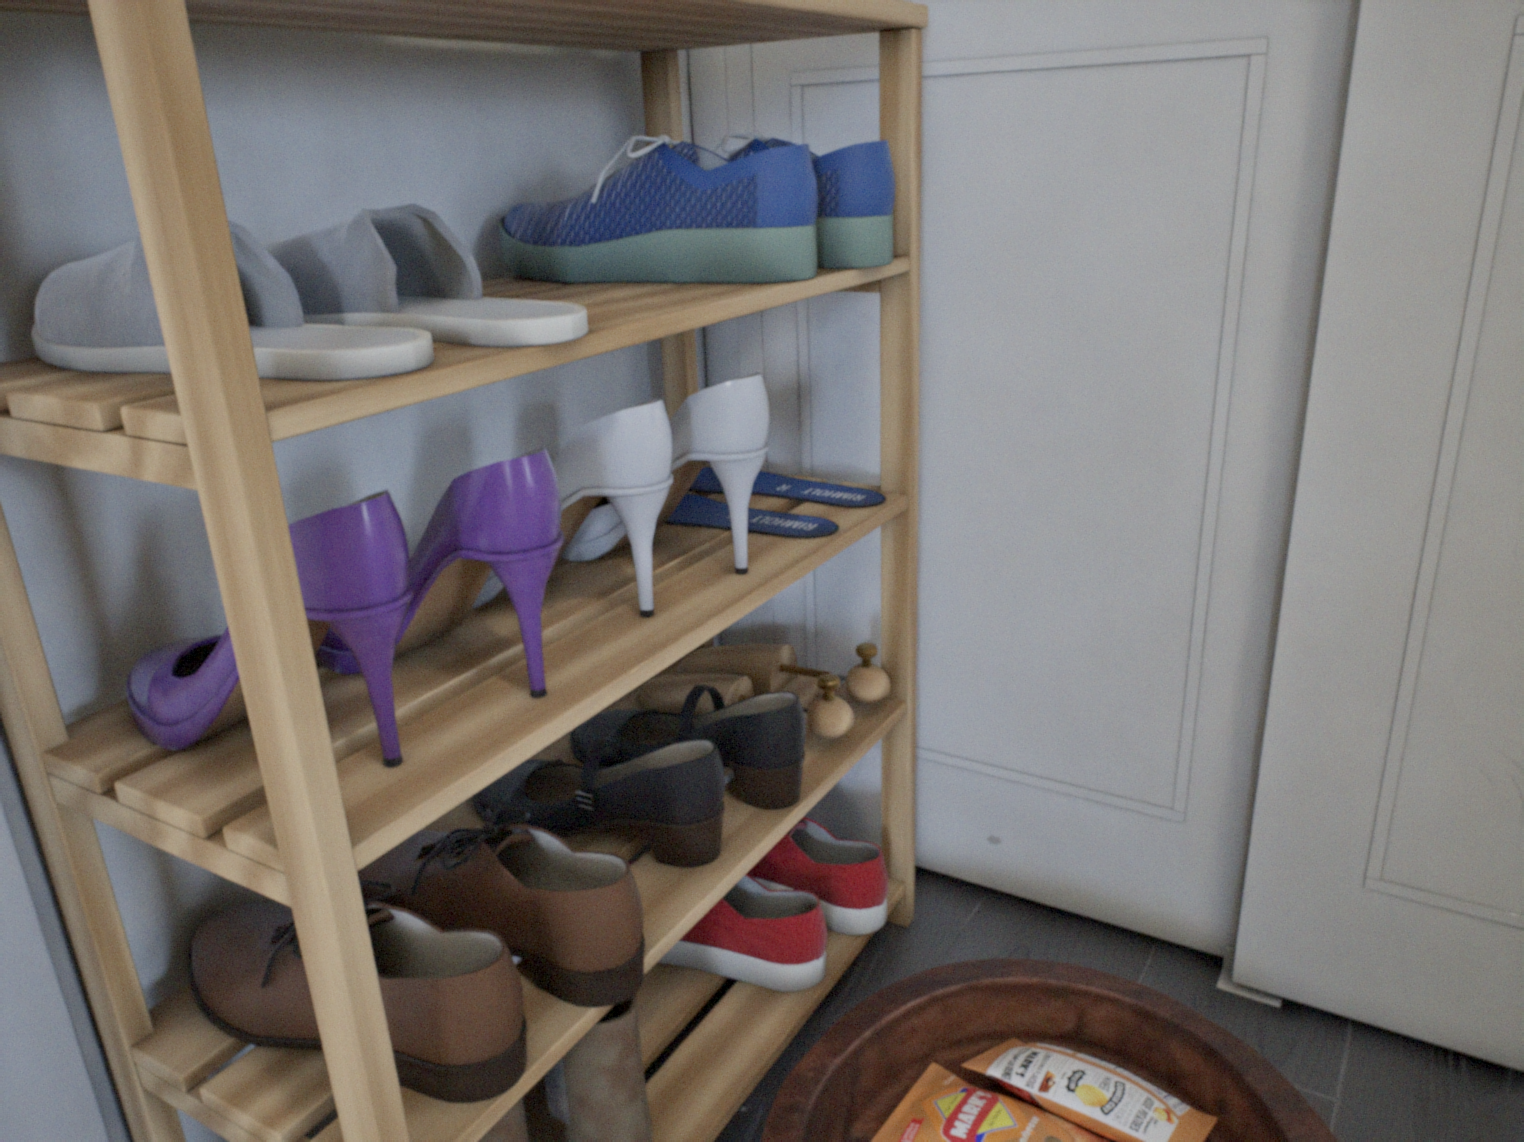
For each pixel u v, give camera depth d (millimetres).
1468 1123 1000
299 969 726
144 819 637
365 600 590
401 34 843
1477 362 876
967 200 1071
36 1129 755
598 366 1146
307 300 686
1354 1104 1024
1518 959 1006
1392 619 968
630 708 1184
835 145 1120
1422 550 939
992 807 1279
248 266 634
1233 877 1157
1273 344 977
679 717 1097
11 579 649
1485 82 818
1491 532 909
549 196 1050
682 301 780
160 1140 788
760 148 951
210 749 674
